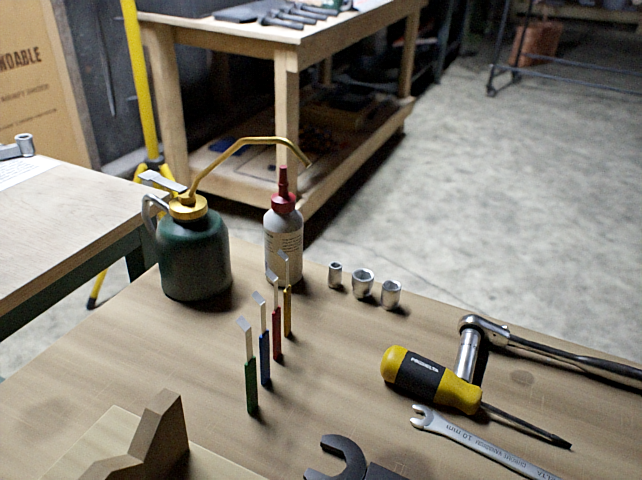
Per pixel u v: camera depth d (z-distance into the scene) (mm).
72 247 583
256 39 1676
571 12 5807
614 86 3964
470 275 1900
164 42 1779
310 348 520
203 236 537
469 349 496
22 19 1435
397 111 2709
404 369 463
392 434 440
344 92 2864
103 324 539
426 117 3282
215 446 424
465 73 4154
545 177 2609
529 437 443
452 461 421
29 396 461
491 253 2025
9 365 1473
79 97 1664
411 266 1934
